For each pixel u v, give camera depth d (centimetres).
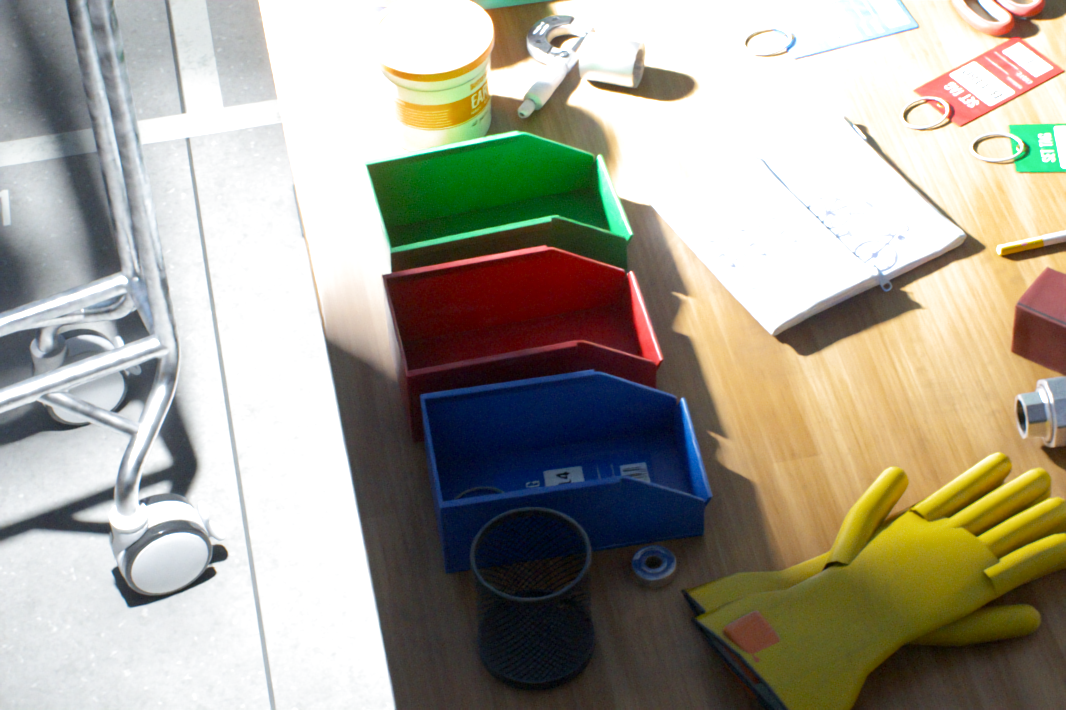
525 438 192.5
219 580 298.0
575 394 190.0
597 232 203.1
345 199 214.4
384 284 196.3
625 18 229.7
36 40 368.7
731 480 191.2
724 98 221.6
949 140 216.7
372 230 208.9
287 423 314.8
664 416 193.3
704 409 196.3
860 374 198.3
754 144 217.3
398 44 213.4
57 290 332.6
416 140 216.6
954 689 177.2
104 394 312.8
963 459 191.8
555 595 171.7
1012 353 199.2
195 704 285.7
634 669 179.4
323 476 308.6
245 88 359.5
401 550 187.7
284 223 339.9
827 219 209.8
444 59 211.8
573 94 222.7
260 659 289.8
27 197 345.3
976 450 192.4
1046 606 181.9
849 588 178.5
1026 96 220.3
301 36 229.6
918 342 200.4
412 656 180.9
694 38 227.4
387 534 188.8
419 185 208.9
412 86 212.2
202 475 309.4
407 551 187.6
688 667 179.4
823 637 175.6
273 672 288.4
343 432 196.3
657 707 177.1
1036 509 183.2
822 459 192.3
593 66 221.2
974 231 208.9
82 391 310.9
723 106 220.8
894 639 175.7
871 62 224.2
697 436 194.4
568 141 218.4
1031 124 217.6
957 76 222.3
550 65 222.9
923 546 180.0
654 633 181.6
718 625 177.8
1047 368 198.0
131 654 290.9
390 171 207.1
